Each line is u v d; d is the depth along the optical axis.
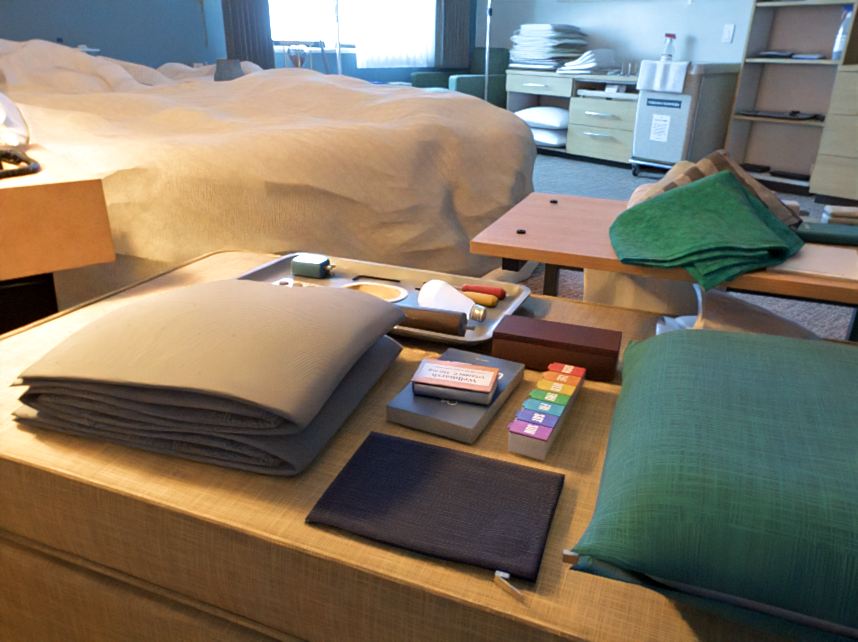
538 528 0.596
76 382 0.718
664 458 0.526
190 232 1.759
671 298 1.180
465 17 5.962
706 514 0.482
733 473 0.502
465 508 0.624
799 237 0.957
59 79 2.494
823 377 0.621
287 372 0.681
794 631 0.471
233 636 0.672
